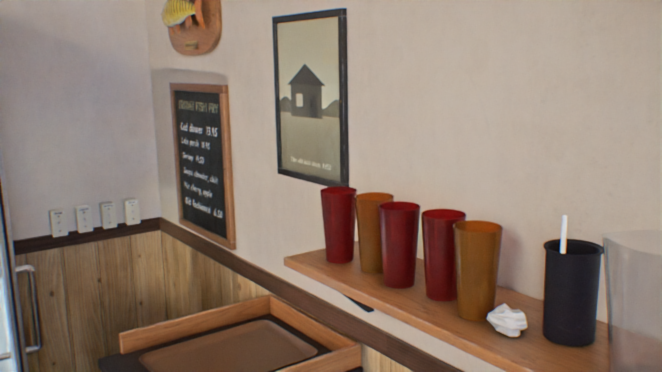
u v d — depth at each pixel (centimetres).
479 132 126.3
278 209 196.5
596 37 103.4
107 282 274.5
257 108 199.0
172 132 260.0
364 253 146.9
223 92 212.5
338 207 169.8
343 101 159.1
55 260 260.4
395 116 146.3
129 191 274.1
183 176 253.1
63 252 261.8
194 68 234.0
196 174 242.1
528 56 114.6
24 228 251.7
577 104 107.8
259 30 191.8
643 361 92.6
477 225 130.0
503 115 120.9
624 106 101.0
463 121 129.4
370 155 155.7
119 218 273.4
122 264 277.2
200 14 210.7
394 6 141.7
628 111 100.6
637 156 100.3
